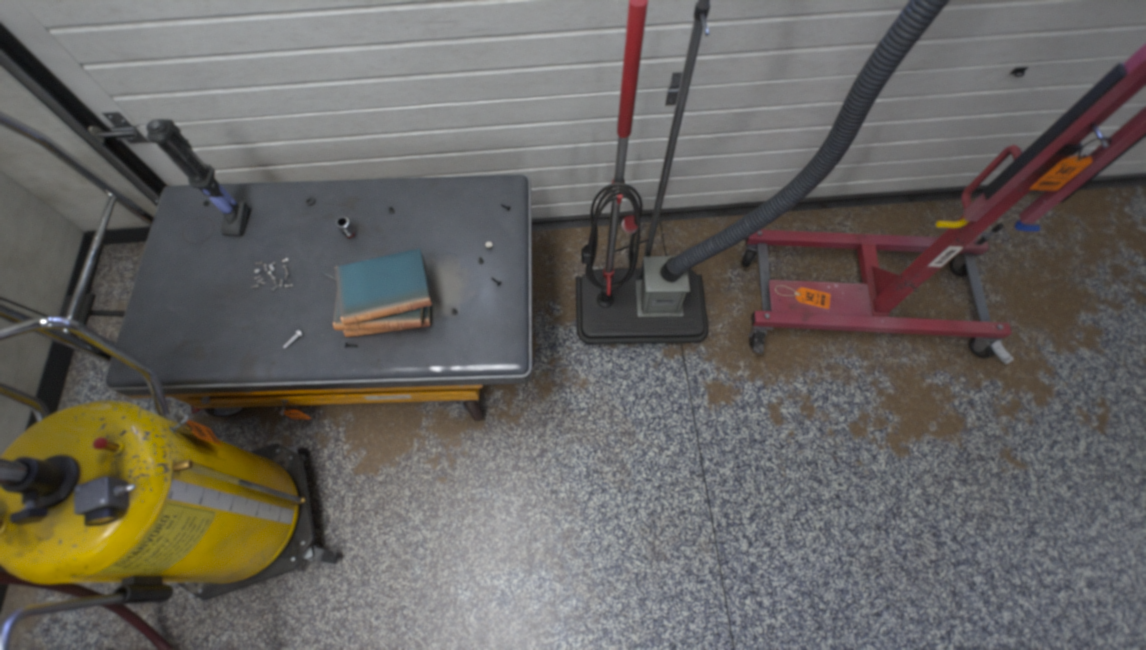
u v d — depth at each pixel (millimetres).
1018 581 1657
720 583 1665
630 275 1715
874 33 1496
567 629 1624
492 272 1488
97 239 1445
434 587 1671
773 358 1937
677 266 1727
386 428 1860
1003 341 1950
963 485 1765
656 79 1578
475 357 1395
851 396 1881
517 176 1611
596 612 1640
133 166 1721
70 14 1279
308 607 1655
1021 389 1883
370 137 1692
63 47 1350
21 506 1041
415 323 1361
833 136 1236
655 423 1854
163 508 1103
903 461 1796
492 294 1463
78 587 1367
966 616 1623
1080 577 1659
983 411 1855
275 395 1705
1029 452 1801
